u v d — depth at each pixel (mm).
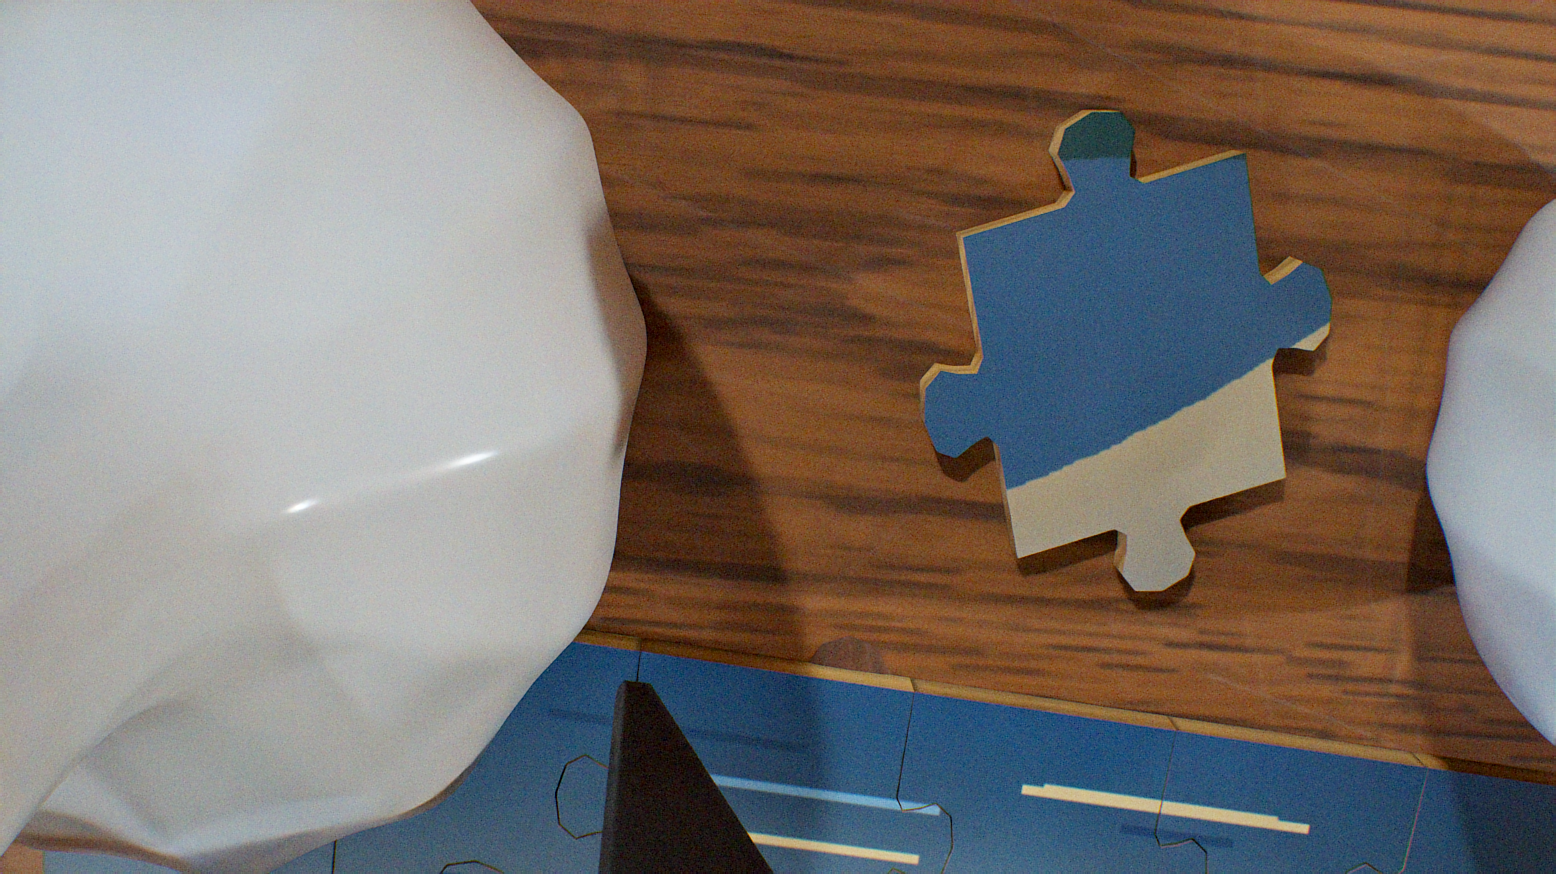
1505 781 235
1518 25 213
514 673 132
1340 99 214
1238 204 210
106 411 99
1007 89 209
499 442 121
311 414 111
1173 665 231
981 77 209
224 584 105
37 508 87
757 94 207
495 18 202
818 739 223
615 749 149
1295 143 214
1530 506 172
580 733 220
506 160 127
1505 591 178
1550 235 187
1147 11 209
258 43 116
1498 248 221
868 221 212
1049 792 228
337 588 114
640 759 147
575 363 131
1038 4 207
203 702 111
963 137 210
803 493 220
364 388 113
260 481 108
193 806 121
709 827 138
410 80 124
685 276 212
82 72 111
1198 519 226
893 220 212
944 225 213
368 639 117
